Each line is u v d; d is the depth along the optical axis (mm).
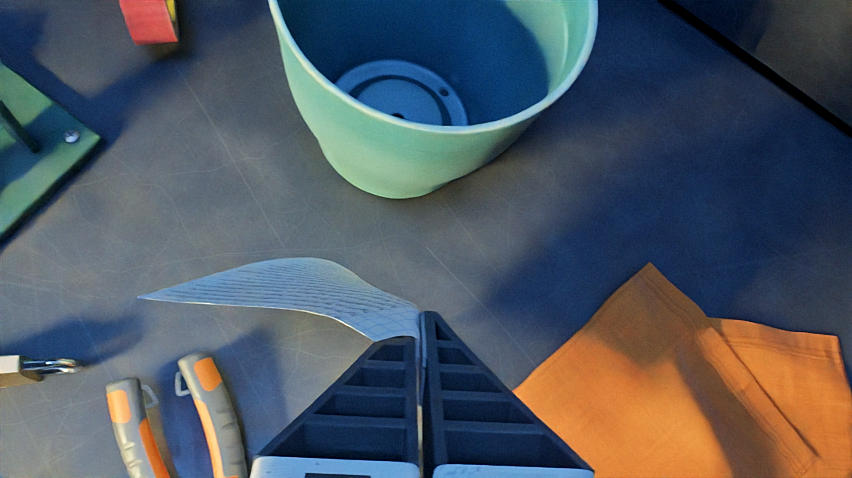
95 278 455
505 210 519
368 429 158
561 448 155
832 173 580
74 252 458
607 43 583
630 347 483
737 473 452
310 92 367
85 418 428
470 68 514
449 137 353
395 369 180
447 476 144
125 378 412
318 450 160
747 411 494
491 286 498
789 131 586
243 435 440
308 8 448
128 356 443
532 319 496
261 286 271
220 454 411
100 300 451
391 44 523
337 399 169
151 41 475
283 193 494
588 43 374
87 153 471
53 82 492
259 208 488
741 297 529
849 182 580
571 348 491
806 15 540
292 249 483
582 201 532
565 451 154
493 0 470
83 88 494
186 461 430
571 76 365
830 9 524
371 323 195
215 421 415
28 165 459
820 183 574
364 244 493
